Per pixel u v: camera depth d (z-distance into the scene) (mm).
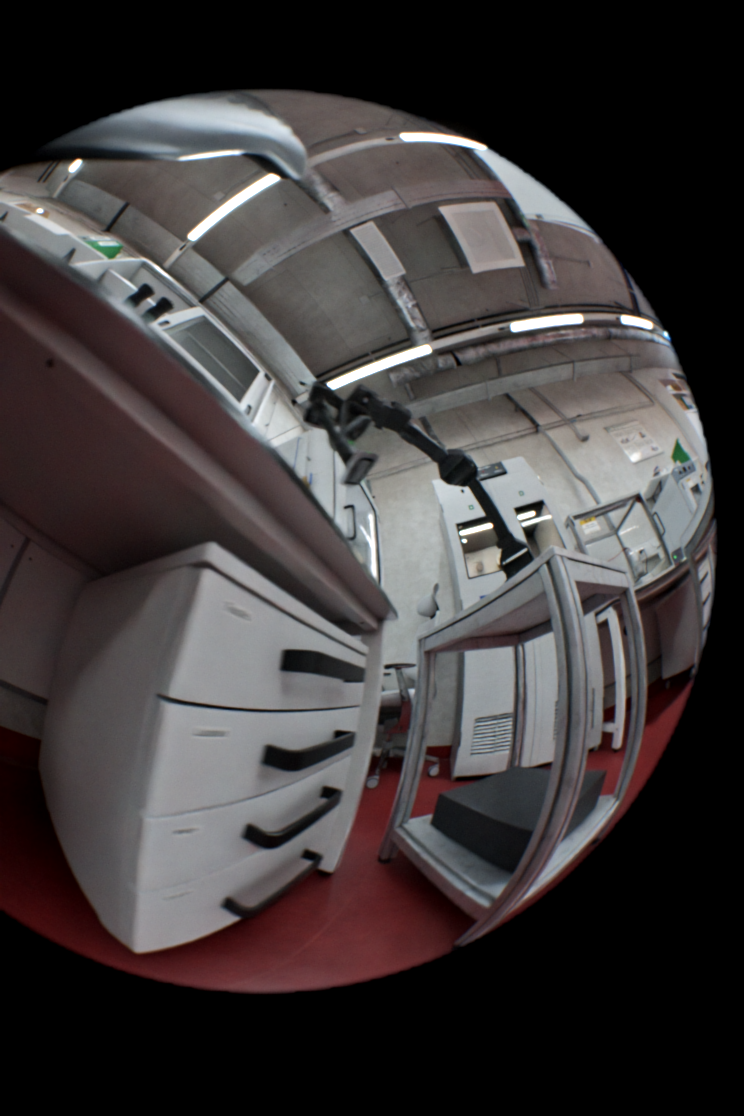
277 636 252
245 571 235
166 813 97
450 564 1610
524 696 356
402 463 2546
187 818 105
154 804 95
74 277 73
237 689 193
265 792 179
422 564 1864
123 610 266
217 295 1422
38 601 475
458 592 1186
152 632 198
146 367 156
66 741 207
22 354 120
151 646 188
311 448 1249
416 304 1246
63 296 83
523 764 331
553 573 171
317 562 351
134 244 888
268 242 1213
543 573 188
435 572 1745
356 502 1482
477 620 336
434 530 1924
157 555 464
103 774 130
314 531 310
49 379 155
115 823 86
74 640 373
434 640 481
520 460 1083
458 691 1086
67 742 204
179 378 166
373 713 421
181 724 142
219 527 342
